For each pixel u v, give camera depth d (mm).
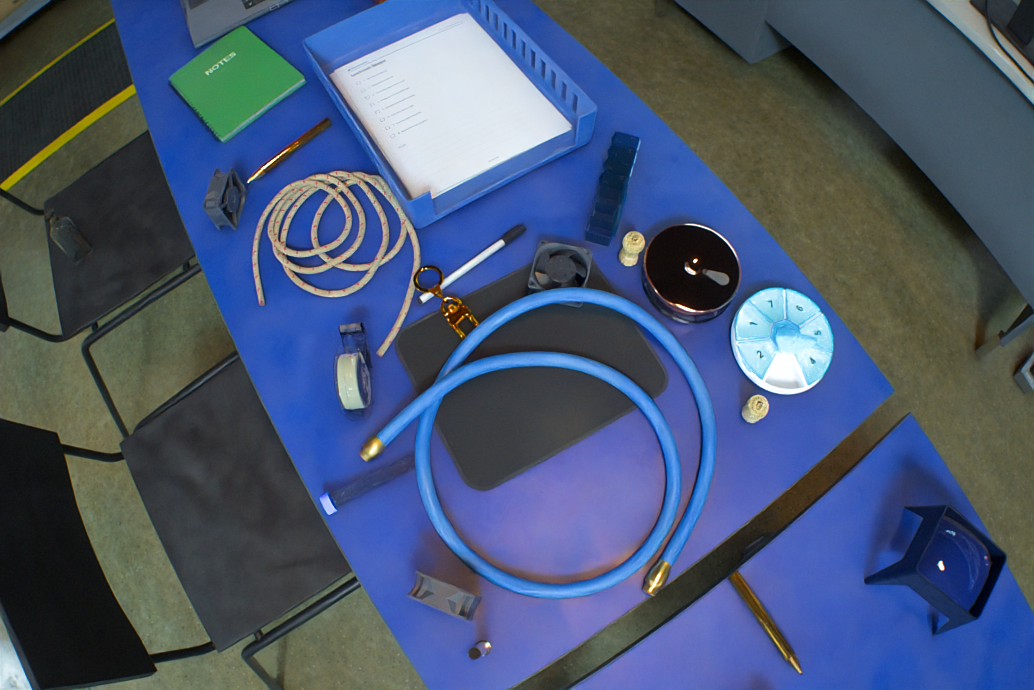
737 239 759
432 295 743
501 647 605
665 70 1838
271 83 879
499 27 867
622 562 631
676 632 602
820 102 1785
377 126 835
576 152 814
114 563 1366
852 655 575
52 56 2122
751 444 668
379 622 1313
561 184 797
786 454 662
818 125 1750
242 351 734
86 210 1212
